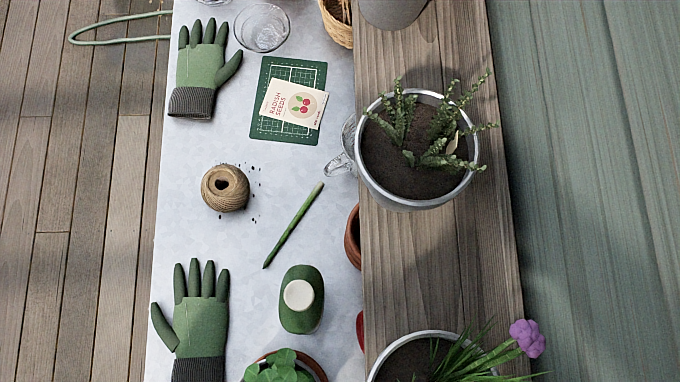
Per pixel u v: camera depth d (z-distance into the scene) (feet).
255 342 2.744
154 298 2.794
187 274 2.837
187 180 2.992
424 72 2.281
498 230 1.807
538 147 1.723
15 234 5.687
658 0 1.076
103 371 5.306
